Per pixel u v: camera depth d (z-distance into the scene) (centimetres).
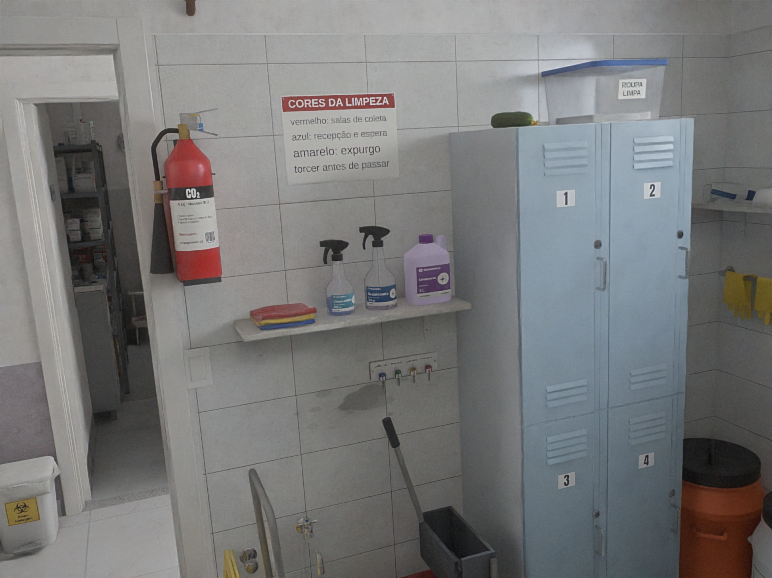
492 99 228.0
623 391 214.2
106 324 473.8
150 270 191.2
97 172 506.9
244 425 217.4
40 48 182.0
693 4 249.3
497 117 209.0
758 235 256.4
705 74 256.2
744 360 269.4
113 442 449.3
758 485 253.0
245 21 197.2
